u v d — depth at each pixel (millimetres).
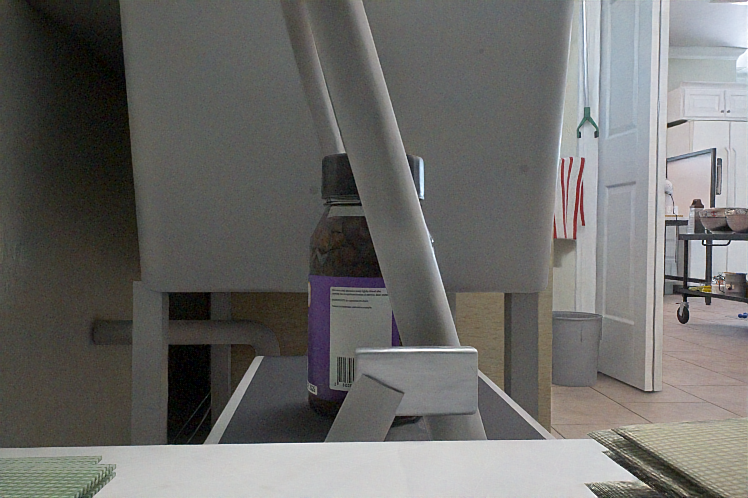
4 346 680
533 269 713
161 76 666
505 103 694
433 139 692
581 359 2528
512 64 691
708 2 5909
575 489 161
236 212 683
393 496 155
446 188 697
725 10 6114
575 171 2722
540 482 165
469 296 1275
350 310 379
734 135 6536
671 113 6903
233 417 399
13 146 696
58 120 811
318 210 689
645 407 2247
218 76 670
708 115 6735
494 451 188
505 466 176
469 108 692
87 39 843
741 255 6571
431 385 230
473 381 232
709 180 5750
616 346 2651
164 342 711
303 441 354
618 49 2654
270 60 673
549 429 1293
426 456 184
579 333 2518
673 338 3793
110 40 846
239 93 673
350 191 387
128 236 1097
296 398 447
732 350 3409
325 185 402
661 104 2424
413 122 689
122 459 179
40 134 761
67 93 839
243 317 1243
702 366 2976
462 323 1275
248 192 682
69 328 850
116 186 1033
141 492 157
